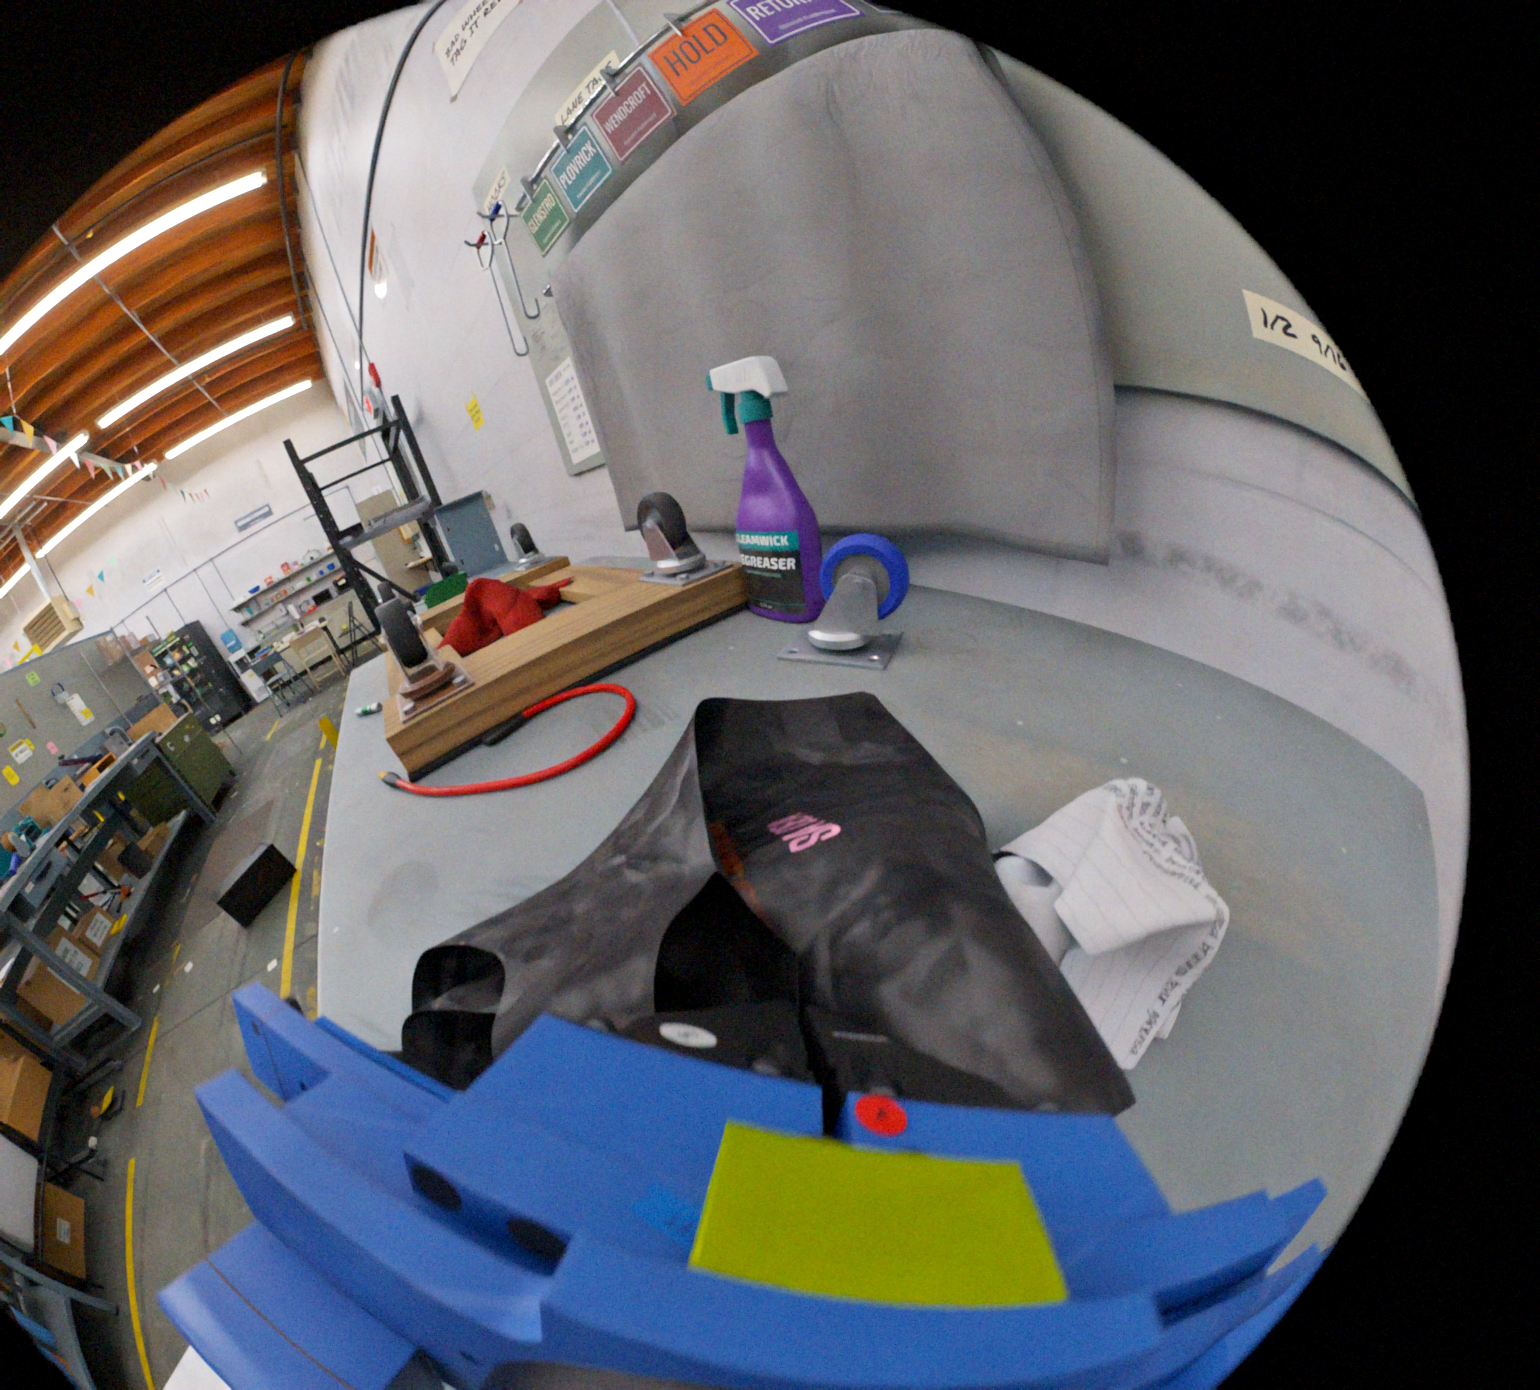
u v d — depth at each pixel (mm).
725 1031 79
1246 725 180
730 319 358
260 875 1798
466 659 499
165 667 5258
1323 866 98
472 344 980
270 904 1821
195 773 2907
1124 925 99
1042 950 92
